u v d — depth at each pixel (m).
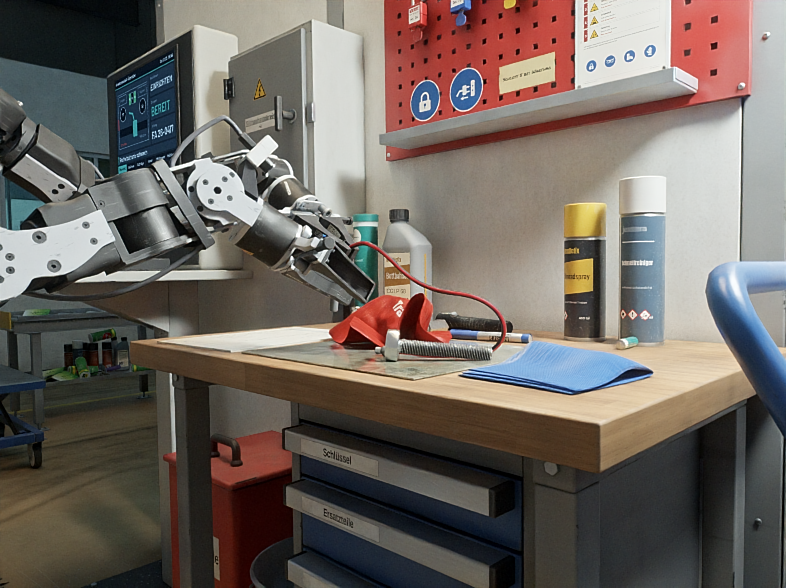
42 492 2.803
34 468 3.149
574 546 0.550
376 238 1.361
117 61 9.810
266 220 0.645
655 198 0.898
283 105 1.424
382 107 1.432
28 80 5.451
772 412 0.415
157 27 2.193
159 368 0.993
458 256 1.296
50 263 0.501
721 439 0.871
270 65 1.452
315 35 1.365
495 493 0.587
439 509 0.682
